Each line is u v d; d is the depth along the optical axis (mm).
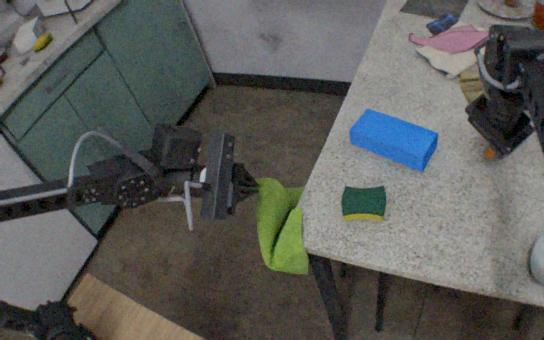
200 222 1837
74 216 1778
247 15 2019
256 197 1851
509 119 510
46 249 1576
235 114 2297
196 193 658
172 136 589
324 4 1774
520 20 1077
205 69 2402
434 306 1301
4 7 1650
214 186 557
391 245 720
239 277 1595
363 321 1343
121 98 1850
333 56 1992
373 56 1116
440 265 665
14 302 1436
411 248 704
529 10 1089
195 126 2320
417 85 989
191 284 1626
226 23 2121
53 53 1437
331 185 850
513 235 654
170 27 2055
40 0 1735
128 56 1835
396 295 1372
